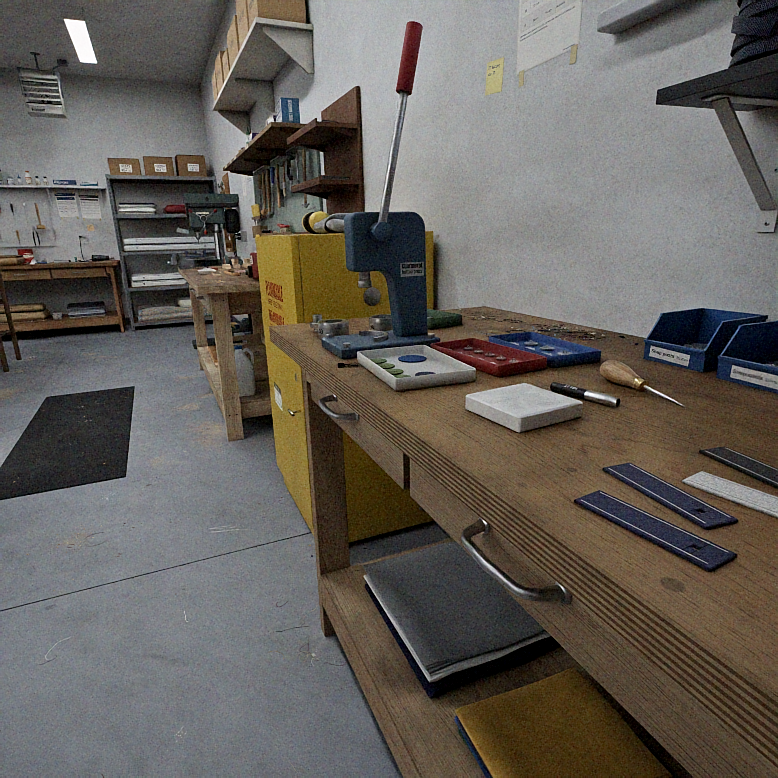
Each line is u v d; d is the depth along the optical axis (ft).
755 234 2.777
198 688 4.475
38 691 4.507
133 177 20.584
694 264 3.106
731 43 2.764
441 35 5.199
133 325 21.902
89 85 20.907
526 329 3.887
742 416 2.023
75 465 8.927
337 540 4.769
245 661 4.738
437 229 5.787
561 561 1.271
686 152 3.060
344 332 3.715
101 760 3.896
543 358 2.743
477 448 1.793
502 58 4.411
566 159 3.911
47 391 13.449
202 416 11.239
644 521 1.307
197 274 11.670
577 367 2.793
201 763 3.845
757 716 0.869
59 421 11.128
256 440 9.832
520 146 4.357
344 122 7.689
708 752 1.194
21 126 20.404
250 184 15.291
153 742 4.017
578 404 2.029
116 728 4.142
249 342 12.310
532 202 4.315
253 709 4.261
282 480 8.195
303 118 9.712
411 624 3.865
